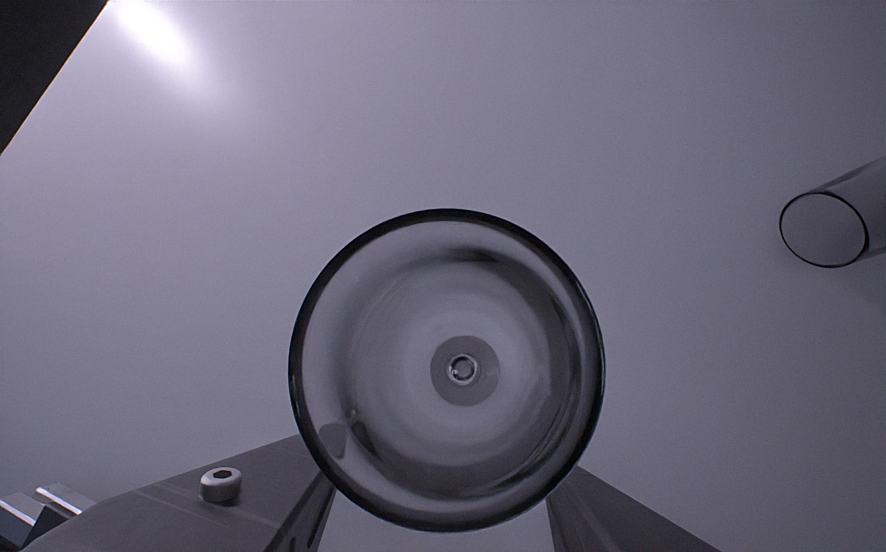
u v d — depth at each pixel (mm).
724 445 245
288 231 307
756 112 298
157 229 318
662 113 304
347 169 316
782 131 292
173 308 300
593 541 66
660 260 277
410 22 347
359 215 305
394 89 331
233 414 276
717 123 298
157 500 54
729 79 306
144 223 320
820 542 229
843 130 288
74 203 331
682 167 292
